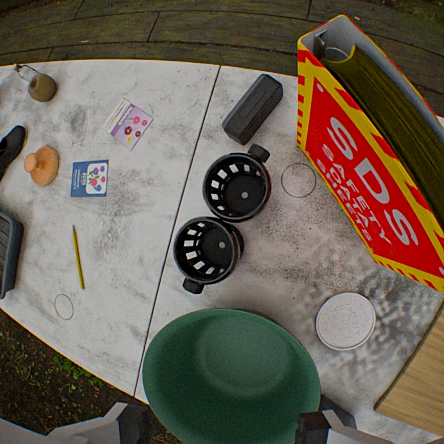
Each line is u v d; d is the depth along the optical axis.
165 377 0.432
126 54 1.489
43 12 1.771
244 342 0.502
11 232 0.611
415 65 1.083
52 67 0.680
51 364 1.538
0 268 0.690
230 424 0.422
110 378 0.580
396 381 0.417
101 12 1.580
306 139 0.408
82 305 0.605
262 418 0.419
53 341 0.629
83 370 1.455
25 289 0.661
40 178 0.633
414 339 0.425
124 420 0.086
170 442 1.305
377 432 0.424
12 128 0.710
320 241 0.484
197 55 1.371
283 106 0.512
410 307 0.433
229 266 0.417
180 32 1.406
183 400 0.439
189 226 0.440
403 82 0.185
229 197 0.526
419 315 0.427
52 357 1.535
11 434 0.051
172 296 0.549
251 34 1.301
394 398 0.412
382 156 0.198
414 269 0.266
